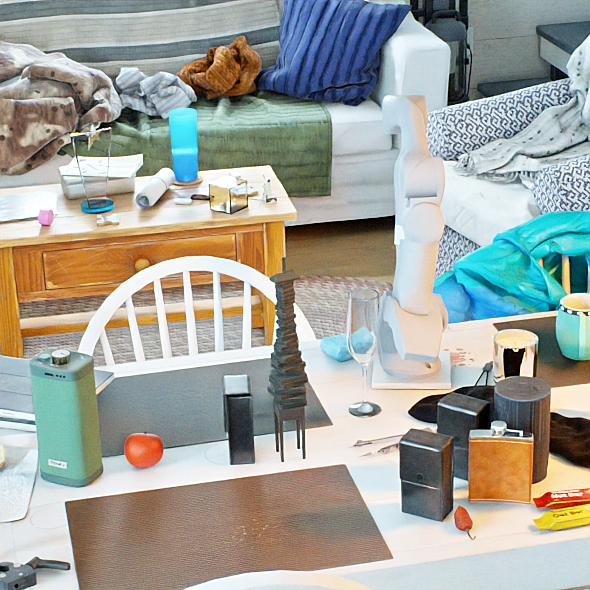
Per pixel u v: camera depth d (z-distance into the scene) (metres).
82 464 2.545
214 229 4.459
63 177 4.597
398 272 2.637
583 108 5.063
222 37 5.876
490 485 2.468
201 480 2.573
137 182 4.733
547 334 3.048
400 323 2.596
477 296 3.162
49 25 5.734
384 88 5.693
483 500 2.479
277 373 2.565
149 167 5.360
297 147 5.475
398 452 2.641
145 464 2.594
